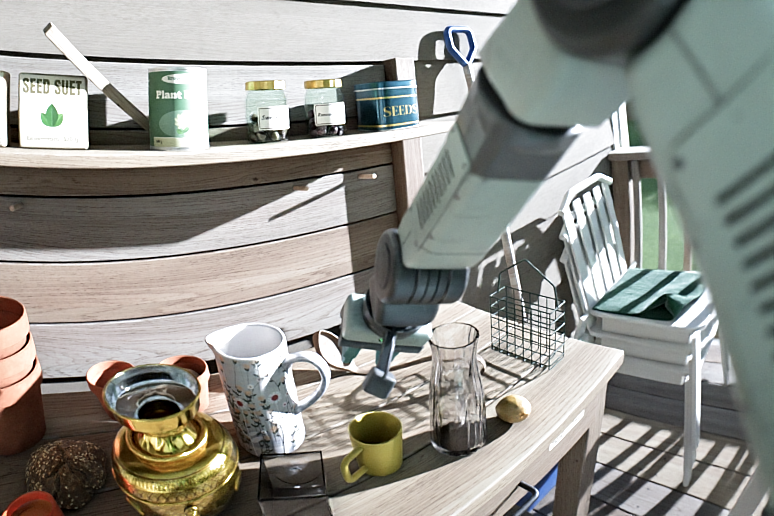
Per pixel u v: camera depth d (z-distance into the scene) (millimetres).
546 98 184
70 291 447
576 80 179
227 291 620
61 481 164
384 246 324
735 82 88
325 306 723
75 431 262
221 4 807
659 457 600
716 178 85
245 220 687
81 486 172
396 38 1064
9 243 408
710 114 94
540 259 1207
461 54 1194
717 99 93
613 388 1044
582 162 1511
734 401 682
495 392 452
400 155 907
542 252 1224
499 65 219
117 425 305
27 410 225
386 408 440
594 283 1102
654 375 772
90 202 526
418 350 350
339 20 975
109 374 378
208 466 217
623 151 1606
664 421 750
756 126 78
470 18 1271
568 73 176
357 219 830
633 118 8809
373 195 871
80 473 186
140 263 544
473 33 1257
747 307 60
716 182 85
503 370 510
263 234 699
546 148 212
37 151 407
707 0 102
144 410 255
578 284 1082
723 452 505
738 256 69
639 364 809
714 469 464
